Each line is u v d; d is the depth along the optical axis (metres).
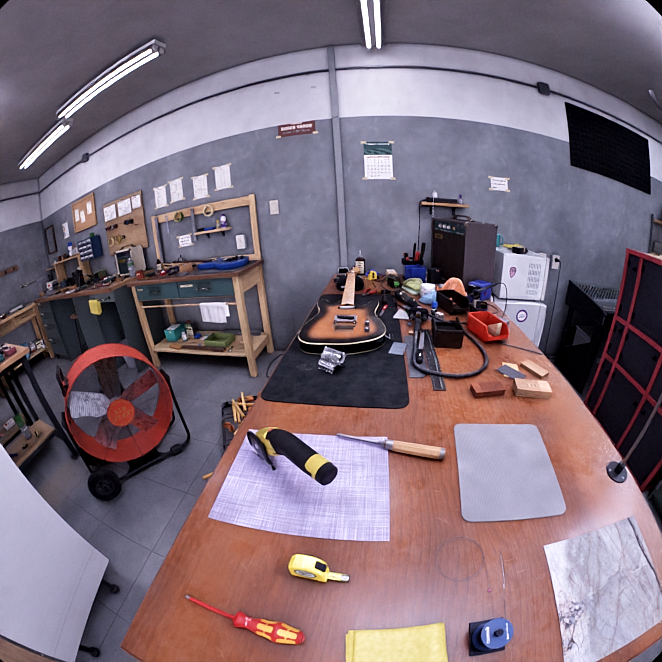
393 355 0.978
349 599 0.303
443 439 0.606
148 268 2.578
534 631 0.172
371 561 0.364
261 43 1.316
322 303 1.310
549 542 0.308
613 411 1.173
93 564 0.593
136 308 2.363
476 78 1.378
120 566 0.773
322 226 2.150
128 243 2.469
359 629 0.254
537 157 1.551
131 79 1.276
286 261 2.323
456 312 1.307
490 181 1.746
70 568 0.474
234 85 1.695
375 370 0.900
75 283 2.446
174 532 1.019
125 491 1.193
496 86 1.366
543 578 0.251
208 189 2.144
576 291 1.695
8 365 0.892
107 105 1.507
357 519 0.443
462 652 0.186
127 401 1.239
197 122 1.874
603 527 0.277
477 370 0.829
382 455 0.584
